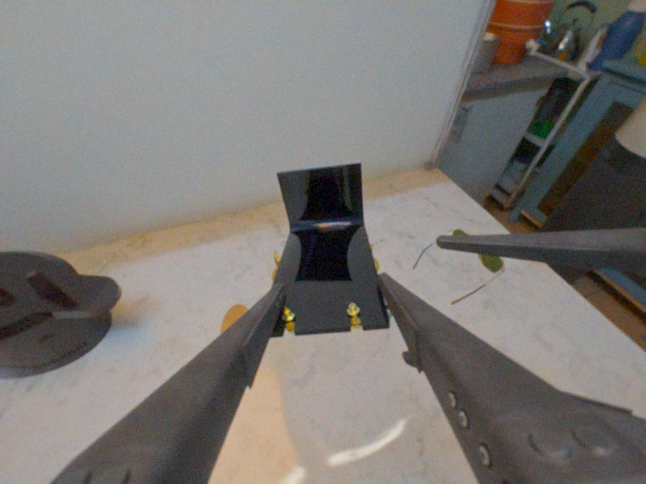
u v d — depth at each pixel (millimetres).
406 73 669
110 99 492
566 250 136
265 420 447
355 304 136
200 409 62
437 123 810
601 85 1206
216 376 72
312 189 217
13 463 405
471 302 594
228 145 625
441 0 587
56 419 441
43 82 446
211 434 63
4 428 432
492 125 1225
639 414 465
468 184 1458
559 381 495
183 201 676
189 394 64
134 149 560
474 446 53
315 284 163
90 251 657
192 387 67
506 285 623
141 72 483
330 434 437
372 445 429
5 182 517
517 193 1849
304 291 158
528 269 654
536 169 1887
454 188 844
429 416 456
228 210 742
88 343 499
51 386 471
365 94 666
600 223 1046
